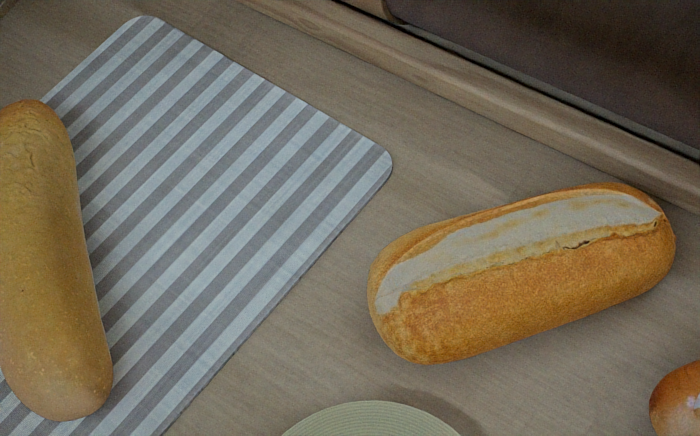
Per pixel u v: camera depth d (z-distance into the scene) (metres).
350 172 0.605
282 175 0.609
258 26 0.676
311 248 0.581
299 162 0.612
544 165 0.599
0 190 0.568
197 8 0.689
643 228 0.530
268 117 0.632
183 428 0.535
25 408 0.546
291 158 0.615
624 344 0.537
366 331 0.554
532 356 0.538
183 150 0.625
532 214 0.526
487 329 0.509
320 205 0.595
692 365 0.490
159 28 0.679
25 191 0.567
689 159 0.592
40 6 0.704
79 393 0.519
